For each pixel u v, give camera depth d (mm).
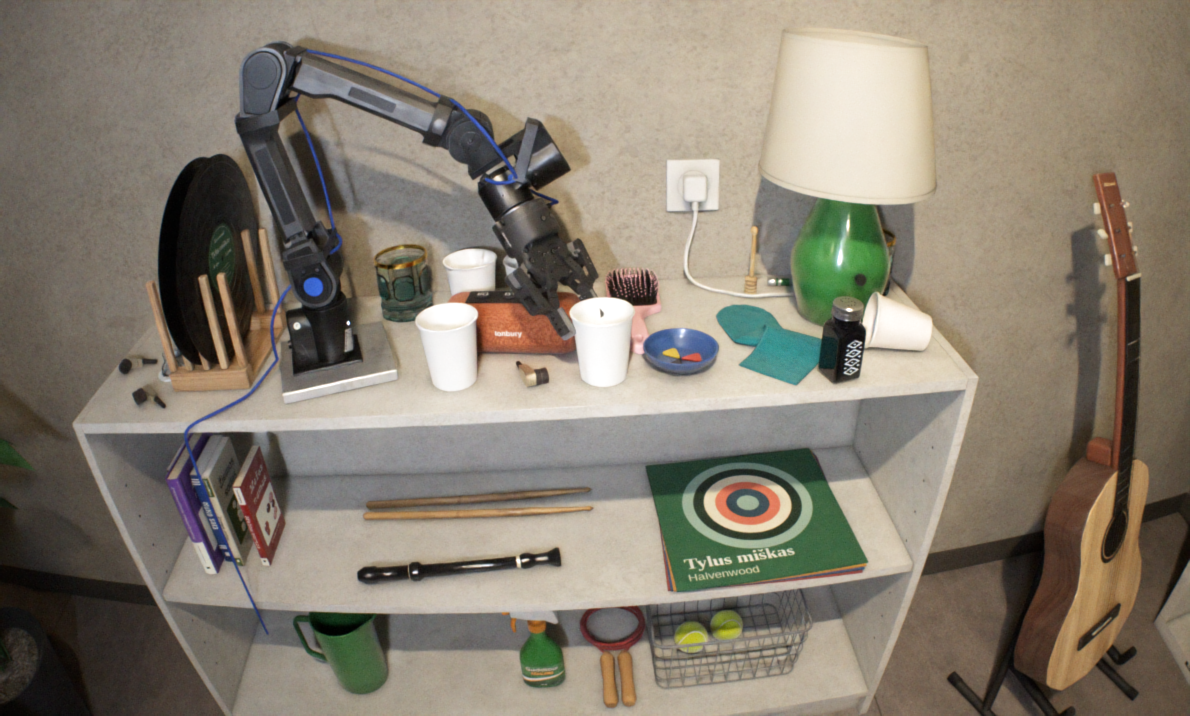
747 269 1253
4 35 916
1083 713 1211
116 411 928
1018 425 1465
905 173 898
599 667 1399
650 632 1339
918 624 1531
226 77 1032
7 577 1549
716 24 1055
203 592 1090
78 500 1419
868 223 1009
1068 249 1266
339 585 1128
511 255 943
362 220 1169
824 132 898
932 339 1047
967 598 1578
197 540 1091
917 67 859
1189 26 1028
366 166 1127
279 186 876
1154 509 1674
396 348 1068
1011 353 1372
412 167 1134
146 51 989
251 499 1114
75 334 1220
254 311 1127
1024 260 1273
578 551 1202
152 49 990
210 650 1219
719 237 1223
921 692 1362
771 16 1051
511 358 1034
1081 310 1335
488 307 1010
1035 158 1174
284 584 1122
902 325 984
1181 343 1402
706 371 990
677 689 1343
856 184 903
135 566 1521
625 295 1148
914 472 1133
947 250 1255
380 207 1161
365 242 1187
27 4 899
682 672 1380
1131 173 1190
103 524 1455
